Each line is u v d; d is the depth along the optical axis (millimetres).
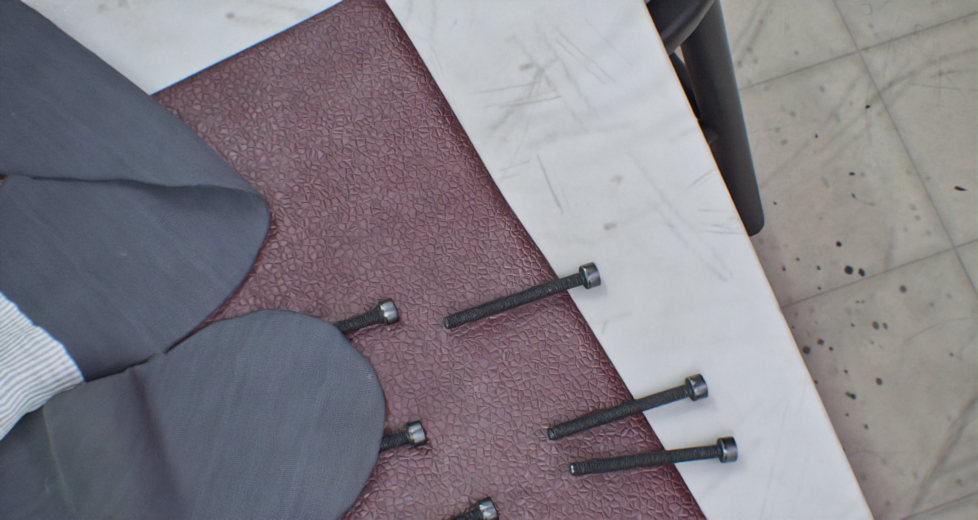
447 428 585
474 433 585
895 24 1601
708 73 1265
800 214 1532
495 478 579
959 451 1458
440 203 614
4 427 572
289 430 577
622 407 582
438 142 623
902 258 1519
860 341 1491
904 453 1456
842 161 1551
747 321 602
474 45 638
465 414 587
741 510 578
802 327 1494
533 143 624
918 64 1586
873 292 1507
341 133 623
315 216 612
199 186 612
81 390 553
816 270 1513
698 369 595
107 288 594
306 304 600
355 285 603
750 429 588
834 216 1532
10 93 614
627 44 639
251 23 639
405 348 595
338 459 573
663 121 628
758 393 592
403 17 641
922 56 1589
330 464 573
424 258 607
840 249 1521
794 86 1576
